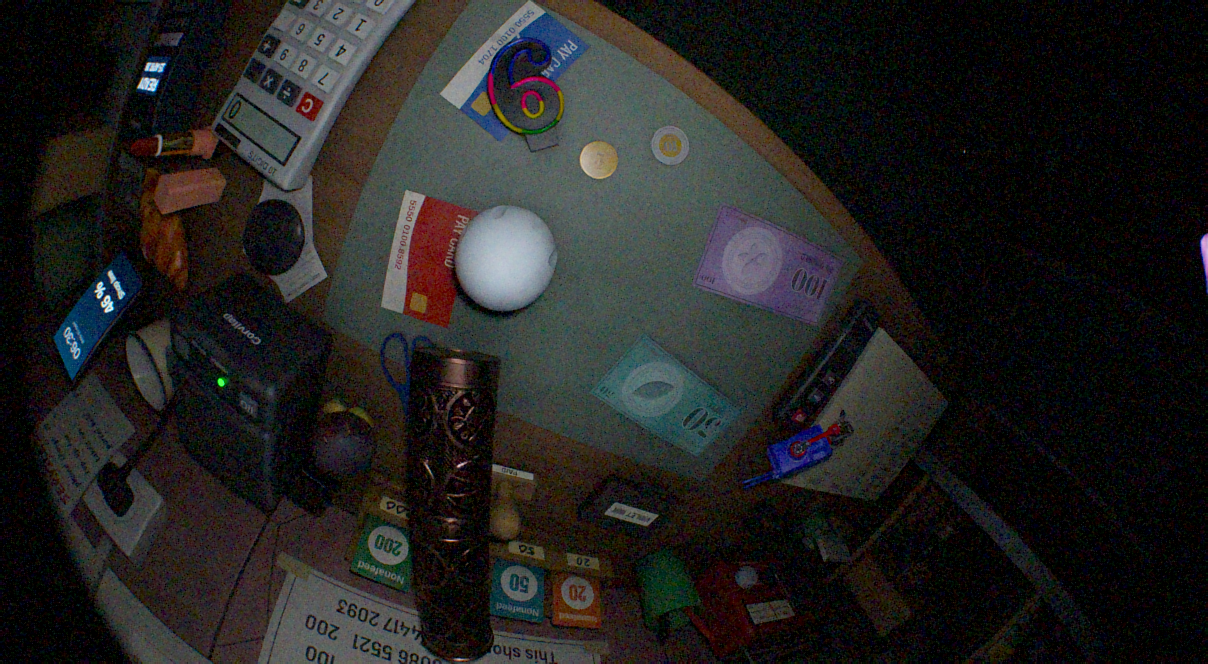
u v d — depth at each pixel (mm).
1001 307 1237
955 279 1383
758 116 948
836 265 284
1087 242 685
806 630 357
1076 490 474
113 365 123
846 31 866
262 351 157
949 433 963
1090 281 665
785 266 269
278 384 153
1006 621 169
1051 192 756
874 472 424
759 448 350
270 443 155
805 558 477
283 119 150
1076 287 775
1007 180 1011
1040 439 798
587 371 276
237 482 155
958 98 862
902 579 455
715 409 310
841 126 997
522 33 182
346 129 181
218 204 166
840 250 281
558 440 297
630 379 283
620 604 393
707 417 312
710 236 254
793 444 312
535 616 267
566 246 240
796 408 316
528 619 261
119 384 124
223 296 154
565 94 204
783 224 262
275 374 155
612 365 278
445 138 199
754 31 844
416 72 180
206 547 132
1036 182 820
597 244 243
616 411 294
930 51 903
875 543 490
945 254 1302
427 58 178
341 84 157
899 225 1184
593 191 230
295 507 252
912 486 1123
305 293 212
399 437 269
